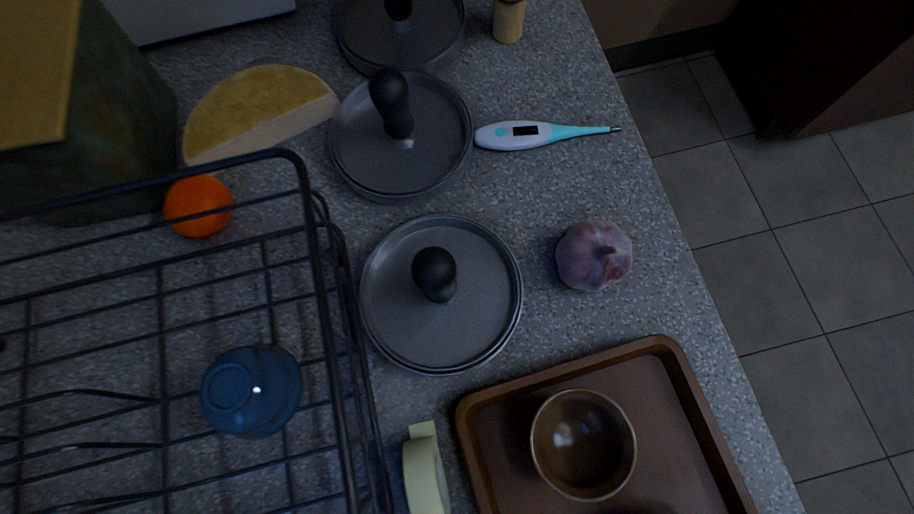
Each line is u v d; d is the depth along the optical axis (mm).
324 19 472
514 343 359
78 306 384
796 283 1255
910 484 1091
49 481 341
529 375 330
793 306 1235
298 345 366
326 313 246
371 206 402
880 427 1133
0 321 382
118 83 355
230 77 419
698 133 1415
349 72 449
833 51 1083
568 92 431
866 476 1100
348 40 451
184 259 368
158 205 403
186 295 383
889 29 950
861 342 1199
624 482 281
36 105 290
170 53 466
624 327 360
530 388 333
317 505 328
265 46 464
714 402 339
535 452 290
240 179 416
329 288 355
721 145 1398
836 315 1223
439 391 350
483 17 464
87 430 351
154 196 392
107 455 345
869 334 1204
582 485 297
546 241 385
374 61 425
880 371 1174
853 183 1341
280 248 393
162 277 389
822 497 1090
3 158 297
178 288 361
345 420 229
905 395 1154
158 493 308
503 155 413
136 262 394
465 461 334
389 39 449
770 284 1257
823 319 1221
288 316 373
